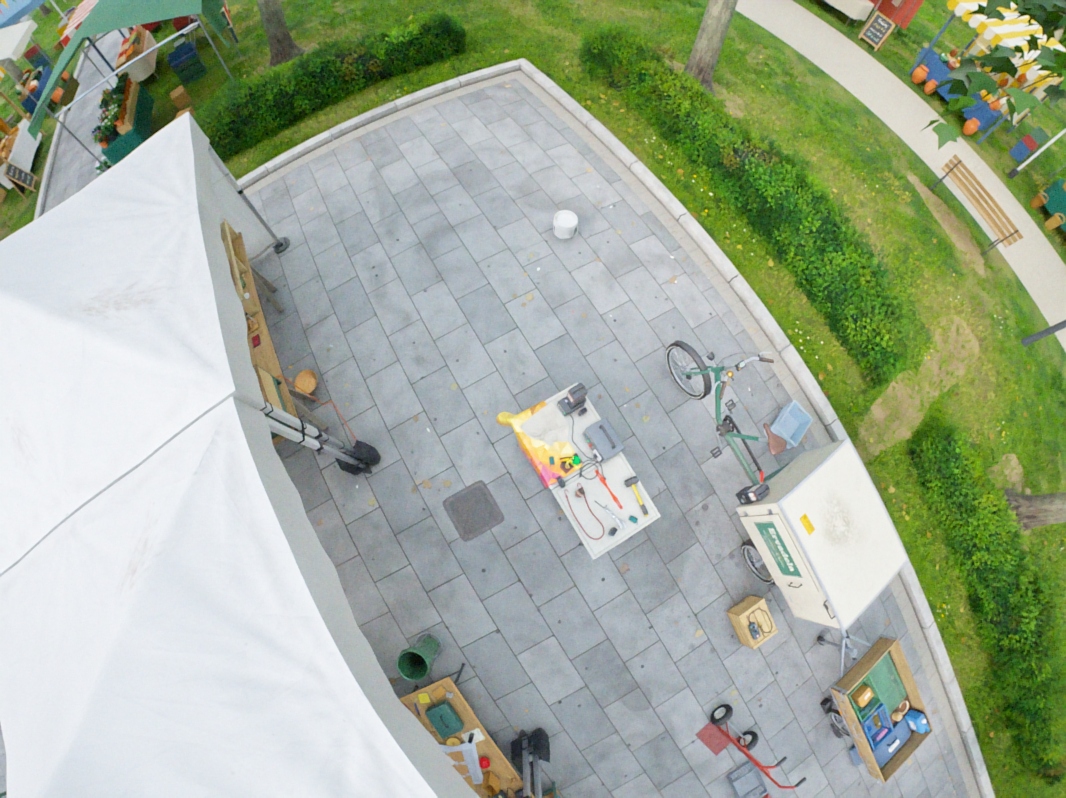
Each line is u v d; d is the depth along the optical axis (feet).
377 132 16.798
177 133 7.912
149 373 5.793
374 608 11.712
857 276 11.695
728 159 13.700
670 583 11.989
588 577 12.060
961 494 10.368
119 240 6.257
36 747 2.709
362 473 12.795
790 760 10.129
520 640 11.547
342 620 5.755
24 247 5.015
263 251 14.828
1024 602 8.580
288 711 4.523
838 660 11.068
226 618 4.767
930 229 15.452
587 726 10.789
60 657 3.773
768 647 11.337
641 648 11.462
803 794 9.682
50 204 16.983
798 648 11.274
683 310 14.363
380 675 5.730
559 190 15.723
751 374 13.774
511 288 14.485
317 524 12.333
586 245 15.007
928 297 14.319
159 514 5.078
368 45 15.557
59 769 2.560
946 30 24.413
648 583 11.999
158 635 4.176
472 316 14.194
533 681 11.203
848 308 12.408
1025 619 8.171
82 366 5.400
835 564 8.258
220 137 14.639
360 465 12.221
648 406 13.435
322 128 16.551
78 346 5.331
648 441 13.142
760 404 13.492
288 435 7.986
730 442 12.093
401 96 17.016
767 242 14.738
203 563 4.980
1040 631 8.069
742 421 13.332
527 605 11.833
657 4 20.019
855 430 12.881
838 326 13.341
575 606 11.829
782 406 13.482
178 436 5.886
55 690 3.378
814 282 13.258
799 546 8.496
